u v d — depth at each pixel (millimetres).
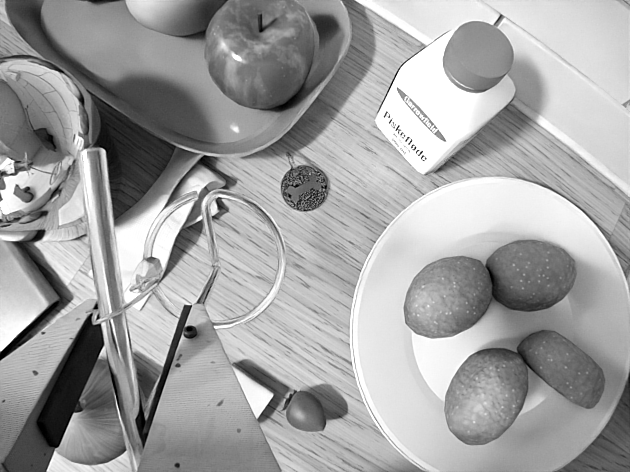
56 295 297
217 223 323
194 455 66
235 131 328
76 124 234
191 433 69
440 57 258
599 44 258
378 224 332
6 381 75
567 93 312
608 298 322
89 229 68
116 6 338
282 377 310
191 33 323
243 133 329
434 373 314
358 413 310
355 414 310
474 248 330
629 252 346
